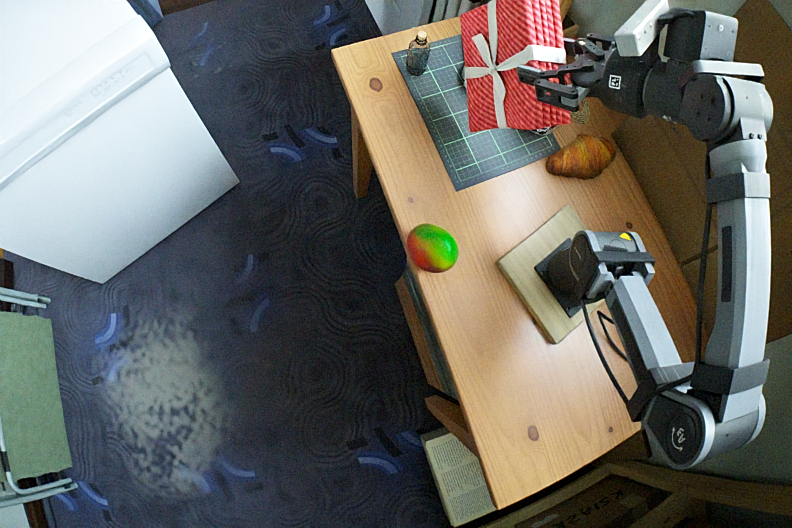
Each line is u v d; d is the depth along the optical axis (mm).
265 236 1382
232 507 895
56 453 911
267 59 1791
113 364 1163
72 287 1315
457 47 807
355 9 1902
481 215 627
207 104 1695
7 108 681
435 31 837
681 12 304
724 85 245
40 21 798
